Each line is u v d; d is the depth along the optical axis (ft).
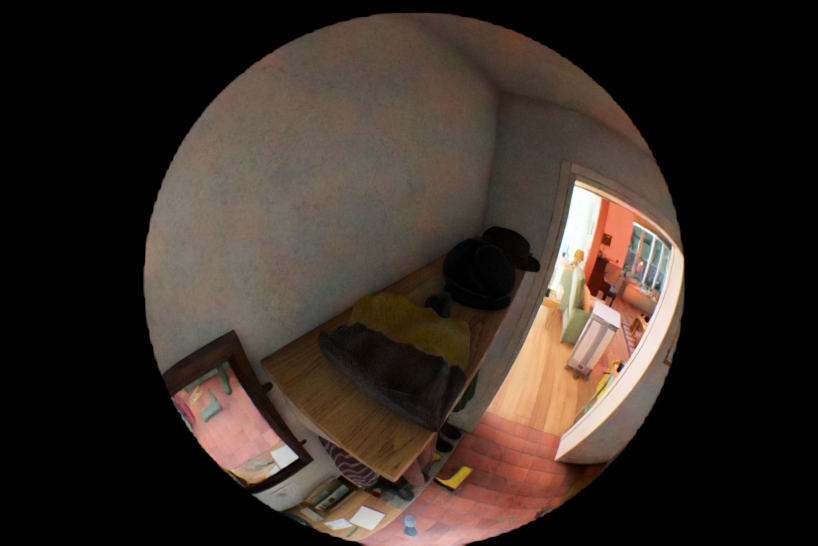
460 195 2.559
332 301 1.434
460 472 4.294
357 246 1.466
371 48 0.782
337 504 1.688
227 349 0.765
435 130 1.687
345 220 1.300
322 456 1.862
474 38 1.033
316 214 1.110
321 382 1.000
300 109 0.746
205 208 0.580
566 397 6.591
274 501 1.088
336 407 0.891
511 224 3.439
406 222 1.839
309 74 0.647
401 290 1.865
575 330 8.759
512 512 2.756
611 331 5.927
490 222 3.622
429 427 0.790
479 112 2.248
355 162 1.184
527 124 2.647
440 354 0.962
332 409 0.877
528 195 3.119
